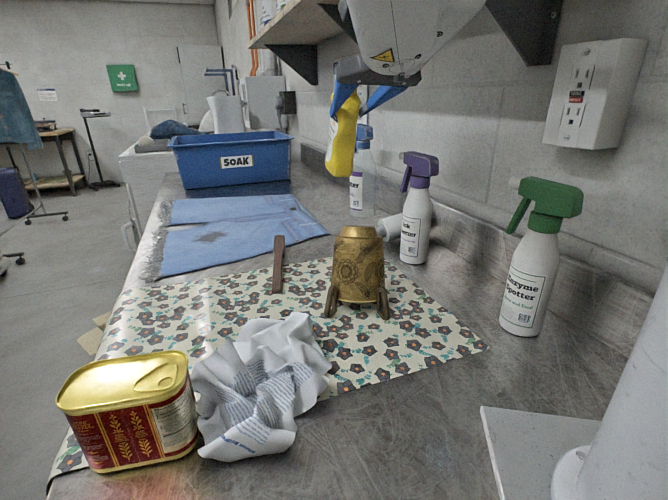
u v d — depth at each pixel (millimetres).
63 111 4885
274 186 1276
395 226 750
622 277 434
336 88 542
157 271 665
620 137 410
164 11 4846
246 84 1795
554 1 454
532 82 509
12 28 4381
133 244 3139
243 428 304
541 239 423
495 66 566
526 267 436
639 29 376
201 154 1216
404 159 639
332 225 887
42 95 4737
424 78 745
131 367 318
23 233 3466
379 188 989
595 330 461
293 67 1340
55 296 2332
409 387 396
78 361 1746
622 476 218
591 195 454
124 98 5072
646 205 397
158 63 5051
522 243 443
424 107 761
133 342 470
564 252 503
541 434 326
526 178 427
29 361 1750
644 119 386
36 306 2222
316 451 327
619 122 400
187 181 1240
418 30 300
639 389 205
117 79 4872
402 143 868
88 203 4419
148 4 4757
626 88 383
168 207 1019
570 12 442
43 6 4403
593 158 445
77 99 4888
